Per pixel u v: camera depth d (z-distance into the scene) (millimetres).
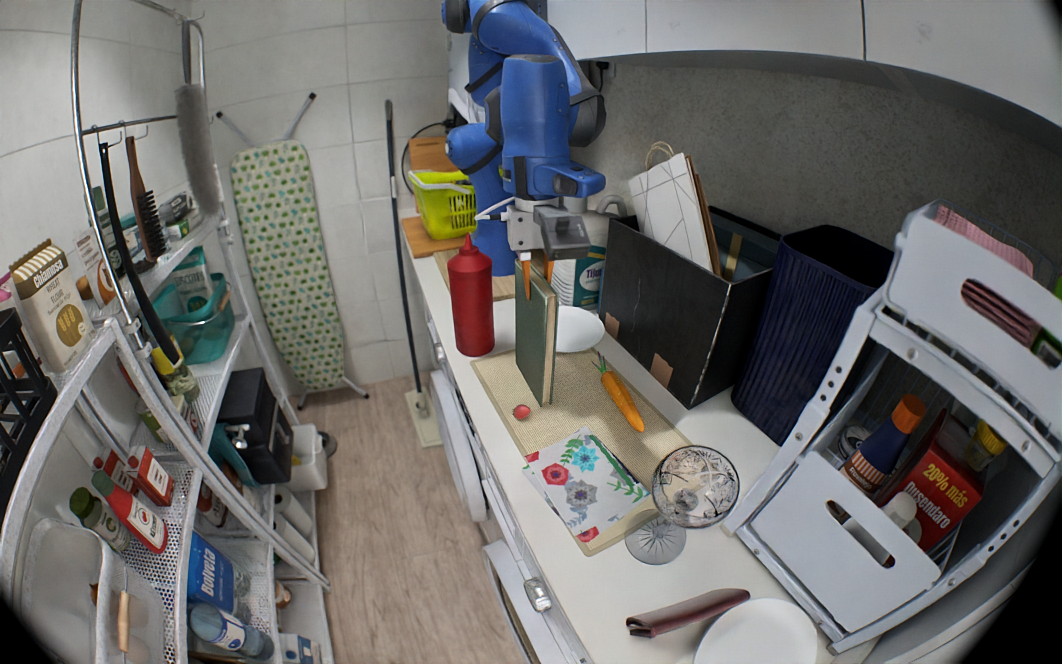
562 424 539
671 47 451
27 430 121
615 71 1045
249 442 745
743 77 642
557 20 712
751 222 679
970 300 109
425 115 1470
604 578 311
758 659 160
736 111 688
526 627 397
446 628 780
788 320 421
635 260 636
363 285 1667
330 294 1481
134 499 300
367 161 1459
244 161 1179
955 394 108
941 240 123
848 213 486
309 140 1332
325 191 1439
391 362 1889
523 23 542
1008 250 94
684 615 206
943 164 280
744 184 716
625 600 281
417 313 1828
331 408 1693
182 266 809
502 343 738
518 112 413
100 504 265
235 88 1121
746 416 504
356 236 1567
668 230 628
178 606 226
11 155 199
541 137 422
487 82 792
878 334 181
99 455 328
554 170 423
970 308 101
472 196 1175
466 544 1089
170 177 906
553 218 378
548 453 485
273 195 1267
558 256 367
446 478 1365
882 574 118
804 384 397
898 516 140
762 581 256
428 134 1503
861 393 332
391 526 1137
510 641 742
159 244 485
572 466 458
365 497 1246
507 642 739
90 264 367
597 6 576
